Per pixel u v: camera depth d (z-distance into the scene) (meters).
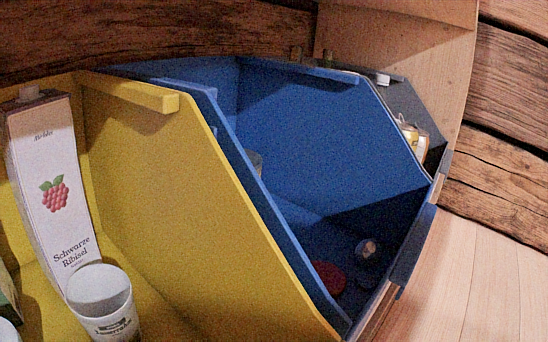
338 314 0.159
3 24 0.194
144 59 0.387
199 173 0.176
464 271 0.464
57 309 0.239
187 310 0.261
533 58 0.412
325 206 0.472
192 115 0.165
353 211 0.442
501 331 0.315
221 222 0.176
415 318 0.371
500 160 0.538
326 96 0.415
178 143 0.181
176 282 0.253
